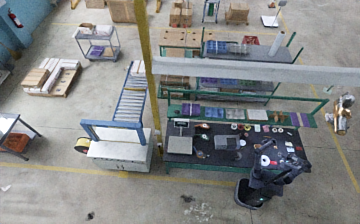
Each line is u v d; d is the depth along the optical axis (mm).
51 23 6946
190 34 5229
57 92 4881
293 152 3212
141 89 4102
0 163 3969
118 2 6270
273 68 1697
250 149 3245
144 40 1773
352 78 1697
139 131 2918
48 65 5277
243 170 3722
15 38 5812
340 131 3999
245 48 3766
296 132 3429
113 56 5655
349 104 4243
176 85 4758
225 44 3783
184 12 6571
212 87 4438
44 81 4931
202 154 3137
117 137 3450
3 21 5363
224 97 4767
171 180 3780
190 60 1751
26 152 3959
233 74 1746
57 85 5019
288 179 2615
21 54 5882
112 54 5653
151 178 3801
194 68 1763
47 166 3931
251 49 3868
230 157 3165
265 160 3123
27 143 4042
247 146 3276
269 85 4338
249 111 3004
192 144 3299
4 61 5463
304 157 3157
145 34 1719
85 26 5197
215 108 3076
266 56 3747
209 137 3375
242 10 6544
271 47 3647
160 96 4923
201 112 3065
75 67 5279
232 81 4460
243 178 3555
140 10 1538
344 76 1700
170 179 3791
